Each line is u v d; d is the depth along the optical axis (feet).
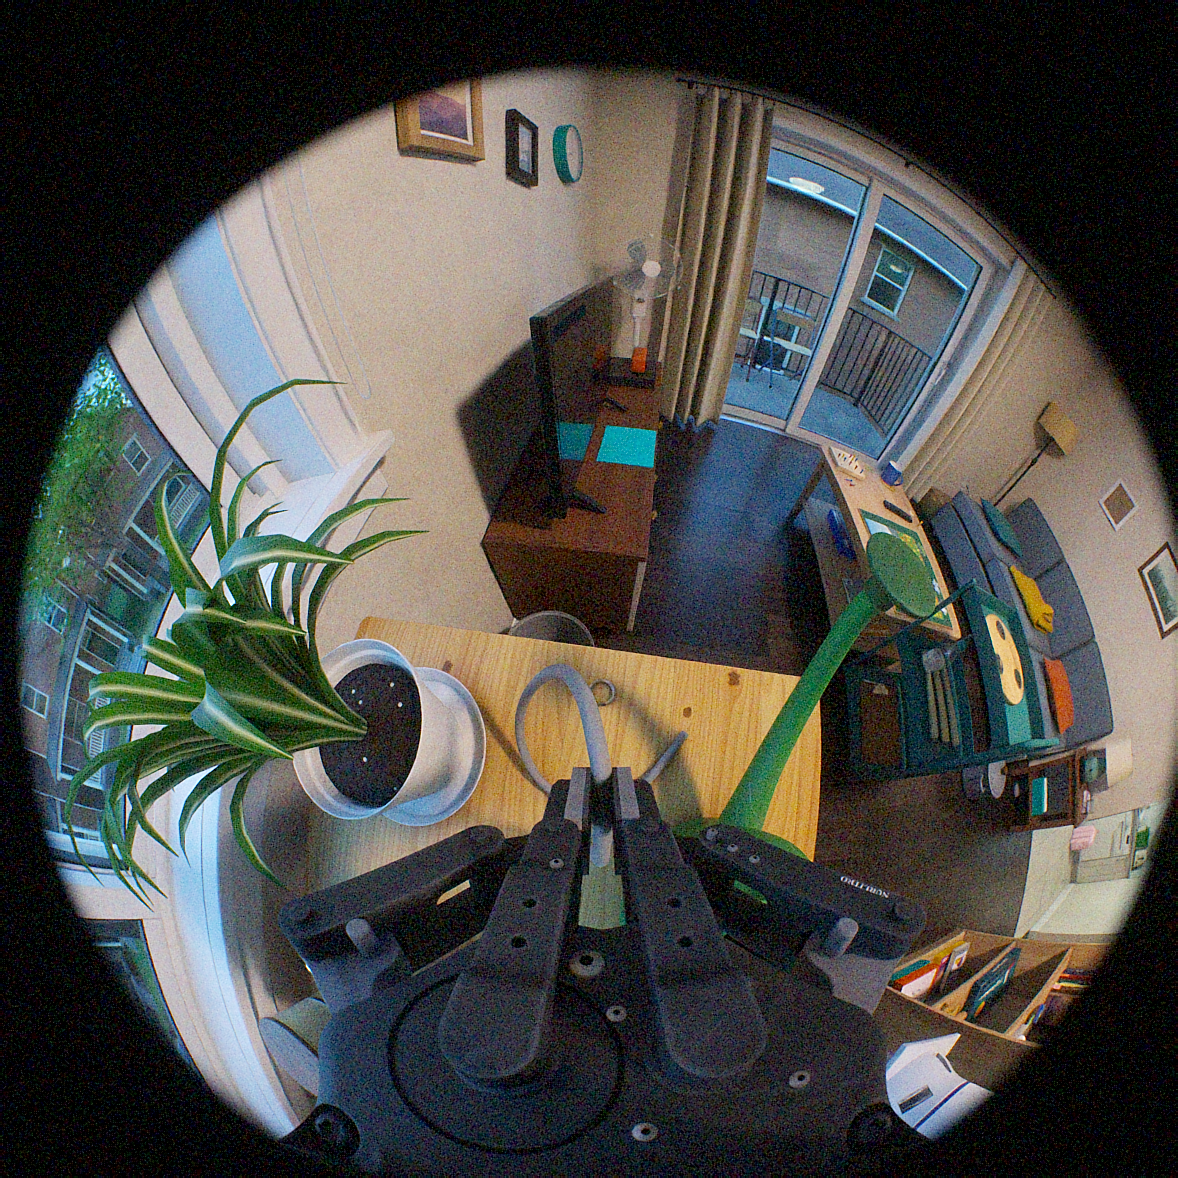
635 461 2.745
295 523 0.806
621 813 0.284
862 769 3.005
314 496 0.855
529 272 1.584
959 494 3.912
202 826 0.403
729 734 0.901
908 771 2.106
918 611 0.324
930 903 2.369
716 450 5.403
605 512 2.484
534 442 2.883
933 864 2.622
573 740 0.892
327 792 0.530
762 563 4.372
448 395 1.450
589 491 2.587
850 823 3.023
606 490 2.595
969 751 2.002
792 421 5.590
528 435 2.885
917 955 1.943
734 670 0.975
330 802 0.515
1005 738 1.111
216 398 0.369
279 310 0.279
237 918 0.389
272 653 0.295
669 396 5.149
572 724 0.909
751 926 0.190
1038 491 2.470
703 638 3.906
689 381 4.733
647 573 4.238
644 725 0.911
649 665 0.977
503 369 1.948
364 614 1.291
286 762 0.845
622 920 0.625
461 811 0.807
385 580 1.407
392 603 1.499
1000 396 1.939
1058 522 2.058
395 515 1.367
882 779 2.897
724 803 0.828
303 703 0.358
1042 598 2.731
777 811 0.814
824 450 3.563
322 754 0.571
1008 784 2.877
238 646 0.193
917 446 4.121
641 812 0.306
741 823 0.626
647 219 2.082
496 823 0.800
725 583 4.214
